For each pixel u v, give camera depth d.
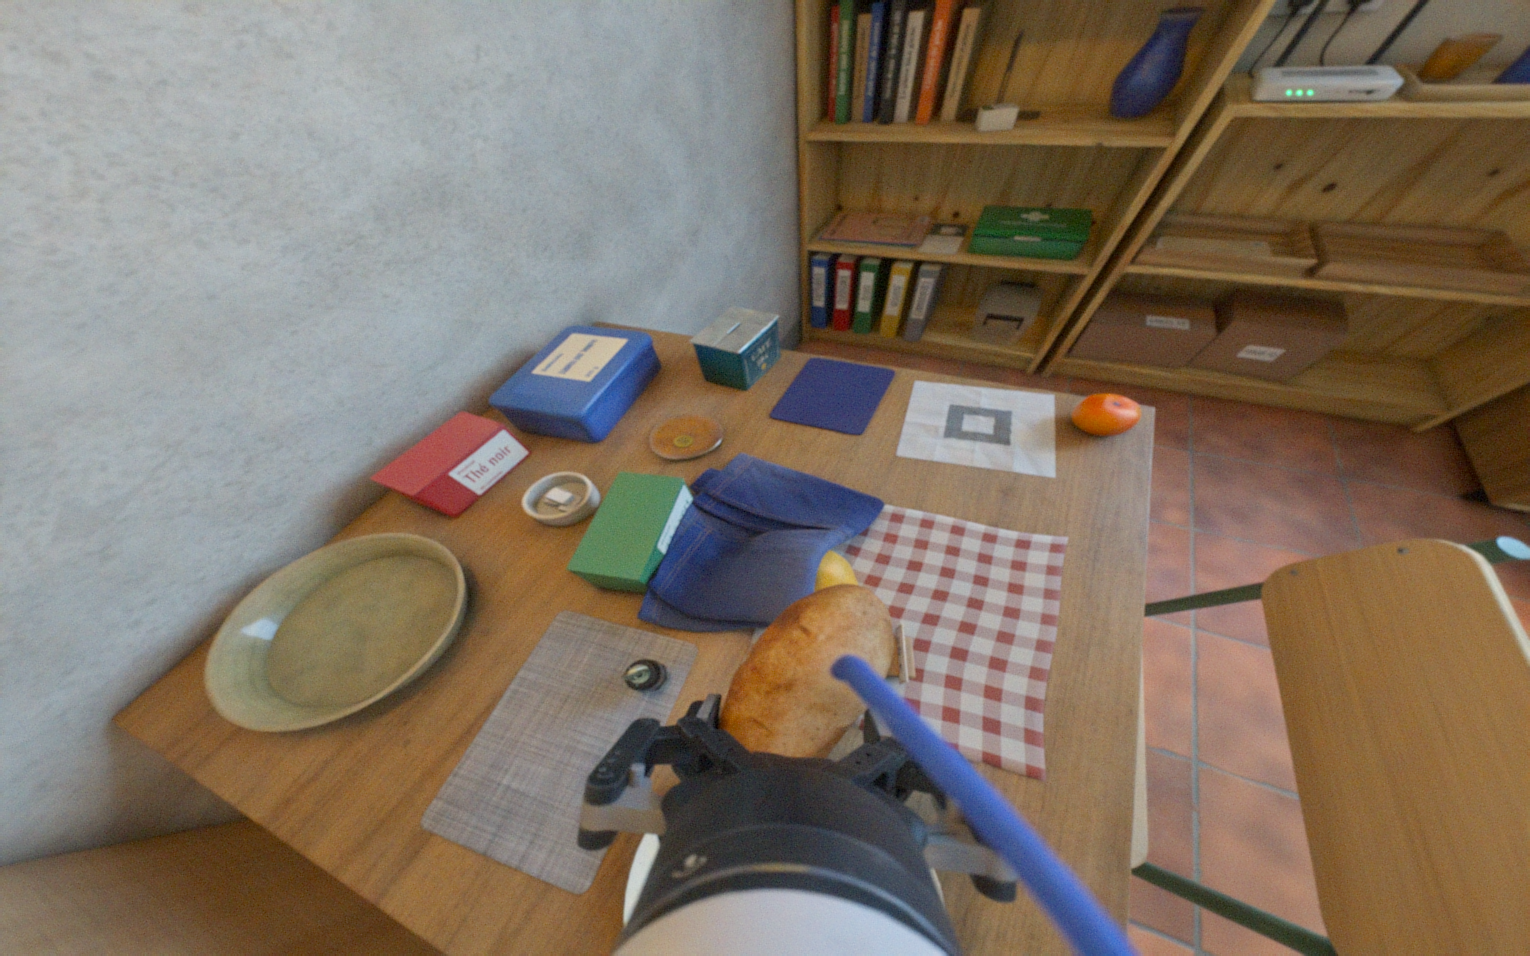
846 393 0.636
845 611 0.247
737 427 0.617
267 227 0.416
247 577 0.503
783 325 1.623
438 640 0.423
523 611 0.477
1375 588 0.415
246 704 0.413
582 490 0.565
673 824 0.133
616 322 0.866
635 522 0.451
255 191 0.402
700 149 0.889
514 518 0.554
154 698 0.453
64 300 0.339
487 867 0.348
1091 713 0.377
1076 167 1.254
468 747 0.400
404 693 0.435
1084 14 1.011
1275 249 1.178
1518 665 0.320
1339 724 0.396
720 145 0.938
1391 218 1.132
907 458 0.559
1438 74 0.840
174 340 0.393
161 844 0.508
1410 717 0.358
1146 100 0.990
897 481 0.539
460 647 0.459
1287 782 0.869
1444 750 0.335
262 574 0.514
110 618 0.422
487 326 0.640
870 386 0.641
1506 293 1.005
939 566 0.467
